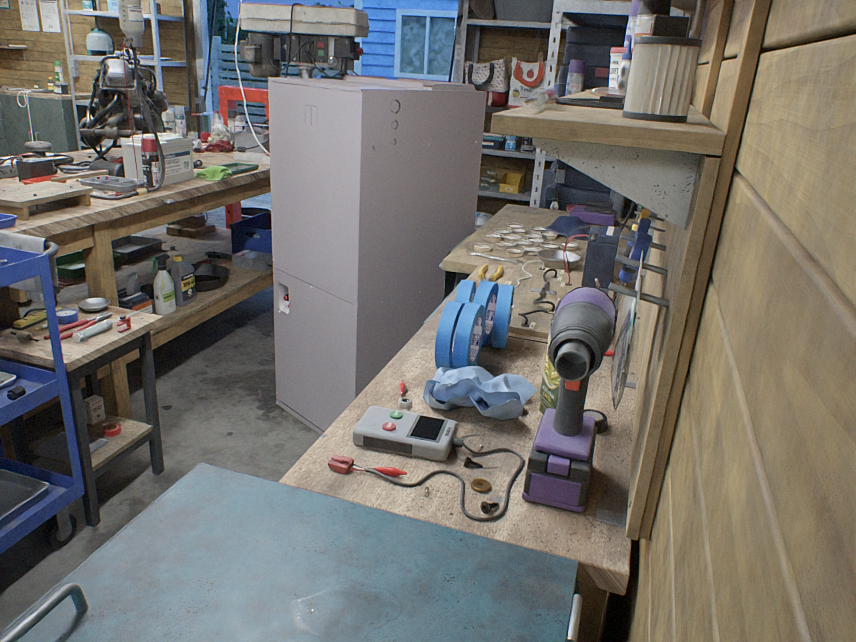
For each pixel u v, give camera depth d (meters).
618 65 1.261
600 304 0.770
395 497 0.812
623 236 0.896
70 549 1.940
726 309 0.477
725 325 0.487
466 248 1.990
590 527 0.781
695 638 0.381
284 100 2.296
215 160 3.404
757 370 0.347
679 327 0.608
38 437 2.468
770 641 0.247
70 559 1.903
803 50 0.369
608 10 2.348
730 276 0.485
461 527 0.767
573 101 0.858
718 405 0.441
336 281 2.303
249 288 3.351
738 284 0.446
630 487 0.758
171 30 6.153
